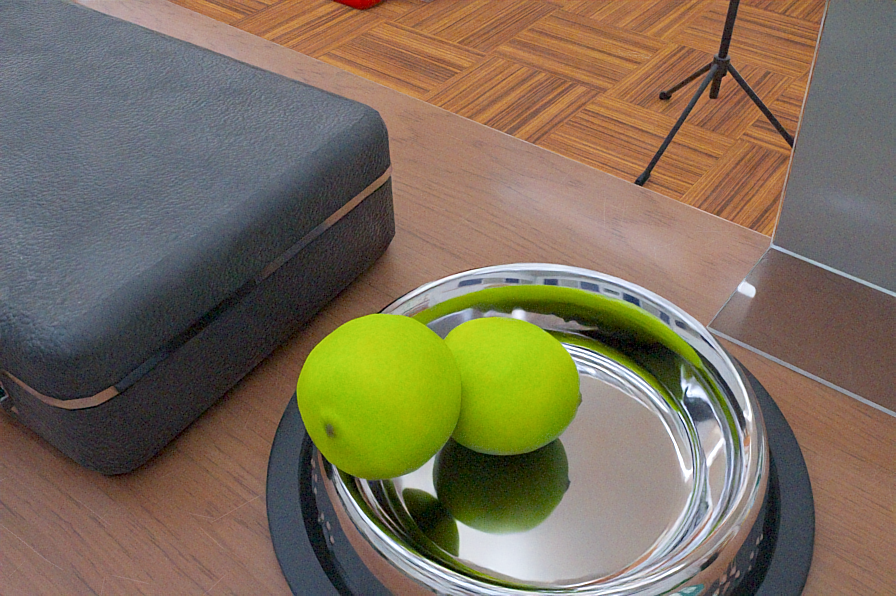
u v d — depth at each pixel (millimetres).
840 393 442
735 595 345
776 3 3111
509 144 624
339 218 458
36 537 385
